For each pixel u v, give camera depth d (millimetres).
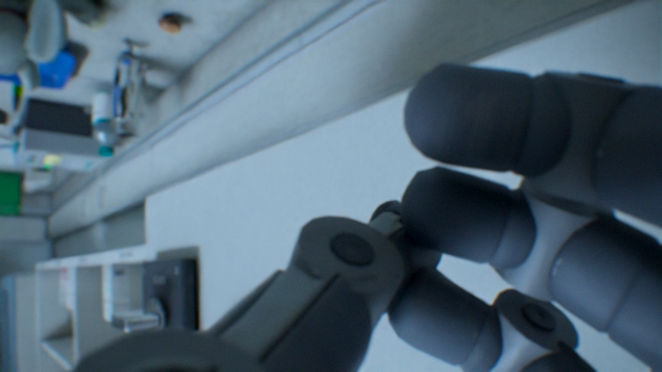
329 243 61
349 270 58
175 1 715
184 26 798
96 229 1556
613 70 110
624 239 51
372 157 175
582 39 117
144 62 920
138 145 1231
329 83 571
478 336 64
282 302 52
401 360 158
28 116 1017
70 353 1049
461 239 62
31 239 2195
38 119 1036
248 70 798
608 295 50
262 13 756
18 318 1267
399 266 62
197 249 288
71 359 975
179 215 313
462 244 63
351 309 52
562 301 58
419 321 65
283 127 643
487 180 64
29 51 524
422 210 64
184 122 1000
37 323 1253
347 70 547
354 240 63
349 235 64
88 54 859
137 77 878
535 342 59
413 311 66
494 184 63
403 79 478
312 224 64
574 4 342
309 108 599
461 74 50
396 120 167
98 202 1423
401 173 164
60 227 1968
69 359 975
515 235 60
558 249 58
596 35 114
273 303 52
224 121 781
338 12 619
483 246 62
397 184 165
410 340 68
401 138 165
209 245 275
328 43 578
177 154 932
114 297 775
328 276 55
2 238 2083
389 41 497
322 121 579
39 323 1254
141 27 784
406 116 55
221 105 797
